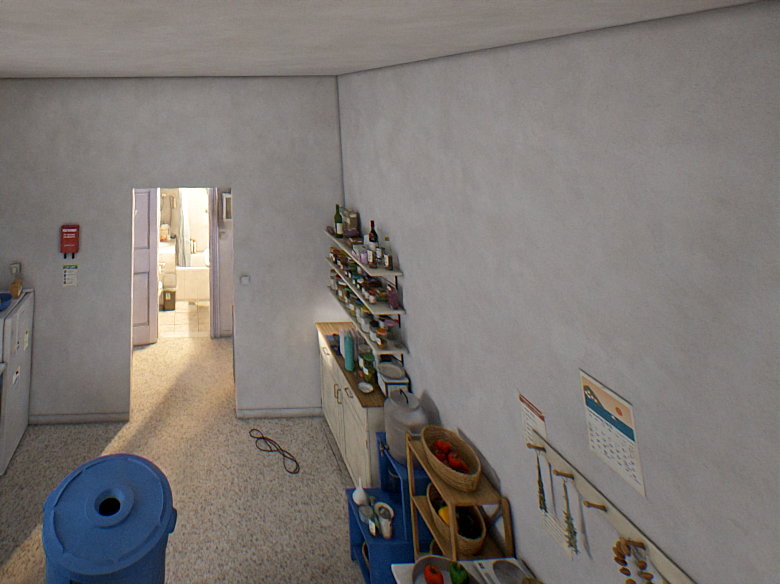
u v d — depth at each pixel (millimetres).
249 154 4460
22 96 4496
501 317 2196
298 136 4502
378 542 2531
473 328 2413
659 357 1458
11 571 2750
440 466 2295
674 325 1412
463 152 2492
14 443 3640
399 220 3256
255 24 1480
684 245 1383
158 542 2113
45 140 4431
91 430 3927
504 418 2179
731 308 1264
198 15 1314
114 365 4114
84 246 4277
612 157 1616
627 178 1561
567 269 1811
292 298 4250
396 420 2722
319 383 4135
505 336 2169
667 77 1429
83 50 2181
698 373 1347
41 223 4302
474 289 2403
